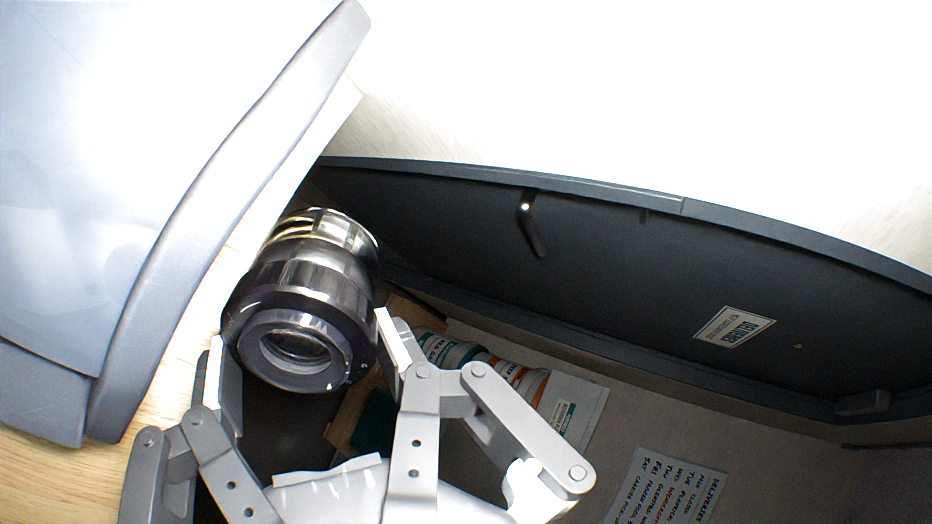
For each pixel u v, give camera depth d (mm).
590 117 199
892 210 94
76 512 85
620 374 1254
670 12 108
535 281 836
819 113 97
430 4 162
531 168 285
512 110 227
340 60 98
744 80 115
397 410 1422
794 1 63
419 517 59
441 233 808
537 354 1706
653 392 1381
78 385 58
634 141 199
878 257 127
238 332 98
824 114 95
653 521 1086
